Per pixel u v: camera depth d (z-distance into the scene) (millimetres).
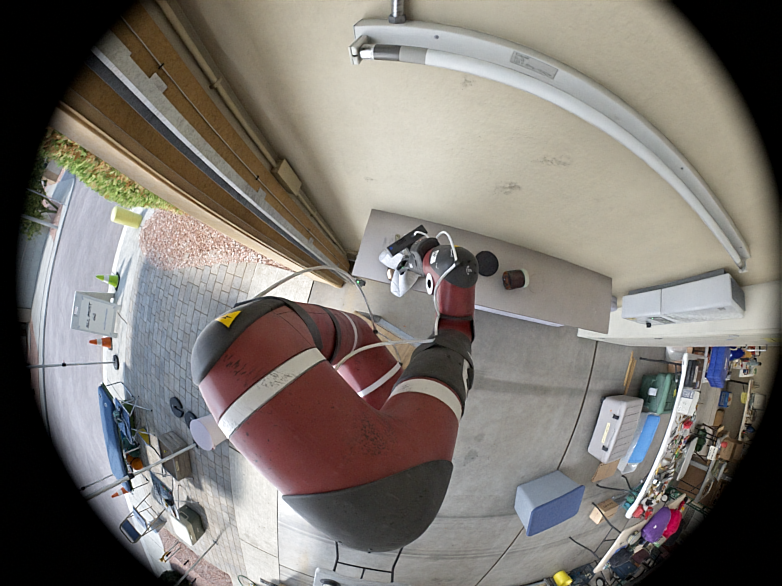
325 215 1106
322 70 315
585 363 1687
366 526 84
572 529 1226
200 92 250
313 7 172
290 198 779
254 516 1333
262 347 125
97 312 1301
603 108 203
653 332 883
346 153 589
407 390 229
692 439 1246
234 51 230
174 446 1272
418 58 215
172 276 1832
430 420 183
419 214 874
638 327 1035
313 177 753
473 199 675
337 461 104
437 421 185
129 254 1893
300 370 130
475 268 445
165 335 1710
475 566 1197
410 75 312
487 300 851
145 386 1567
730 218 160
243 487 1423
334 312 354
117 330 1677
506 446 1569
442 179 618
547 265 876
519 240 849
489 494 1467
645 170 281
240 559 1056
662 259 519
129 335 1679
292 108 425
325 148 578
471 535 1346
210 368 103
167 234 1922
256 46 233
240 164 476
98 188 622
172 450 1195
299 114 446
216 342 110
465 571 1178
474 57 221
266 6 150
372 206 899
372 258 879
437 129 437
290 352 135
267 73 310
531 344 1732
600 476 1379
